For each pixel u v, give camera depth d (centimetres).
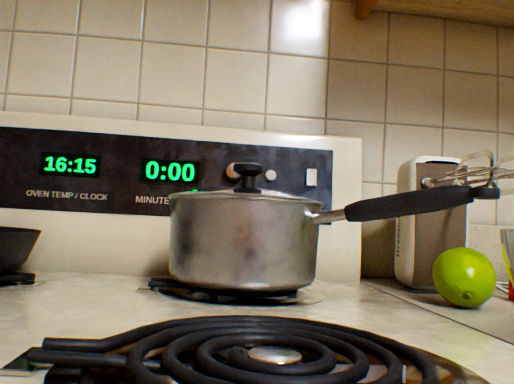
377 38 81.1
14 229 61.0
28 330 31.0
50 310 37.9
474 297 48.4
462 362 28.8
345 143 71.7
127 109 75.5
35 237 52.5
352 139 72.0
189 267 46.7
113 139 67.4
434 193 42.8
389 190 79.7
